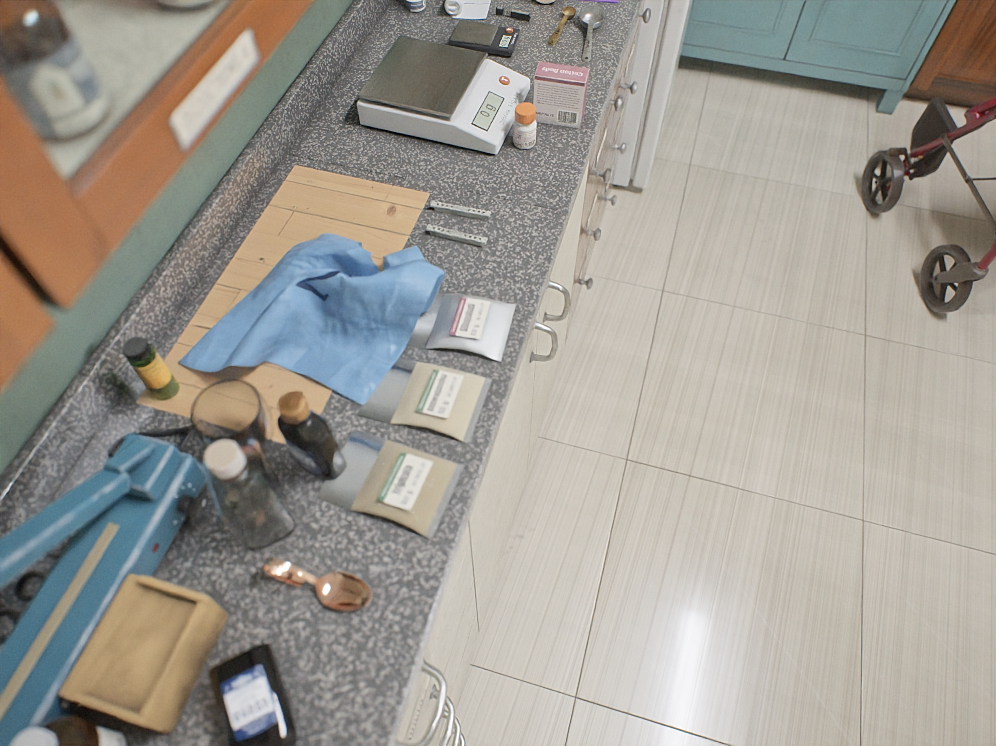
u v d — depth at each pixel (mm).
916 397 1988
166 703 687
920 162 2235
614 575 1709
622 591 1688
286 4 600
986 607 1670
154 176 494
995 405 1974
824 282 2219
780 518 1790
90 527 766
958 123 2647
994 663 1602
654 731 1524
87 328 869
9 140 378
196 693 733
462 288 1032
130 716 654
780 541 1757
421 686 949
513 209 1122
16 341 414
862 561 1732
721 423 1940
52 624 707
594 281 2218
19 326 413
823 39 2516
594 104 1268
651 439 1913
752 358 2059
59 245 427
